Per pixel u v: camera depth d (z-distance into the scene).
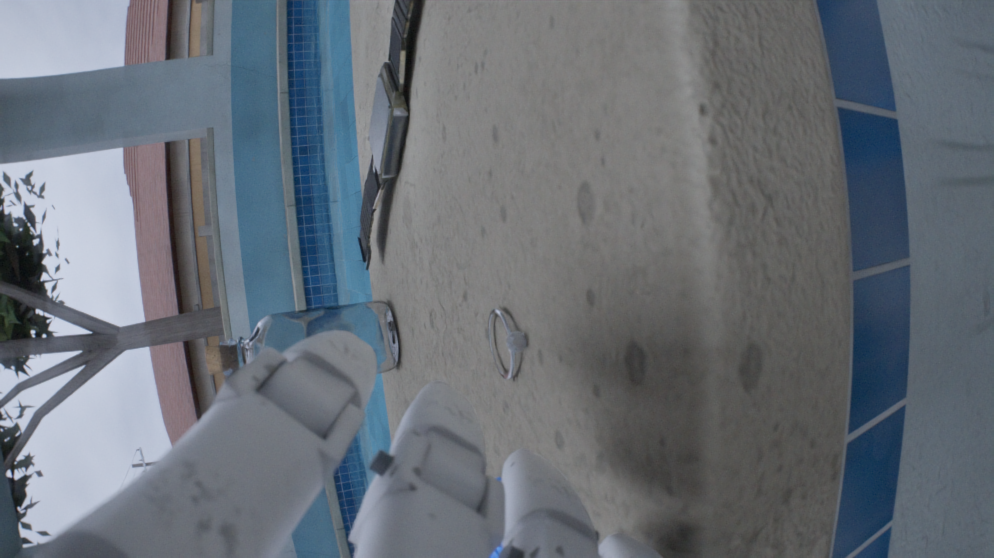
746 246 0.080
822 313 0.089
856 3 0.132
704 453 0.081
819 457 0.091
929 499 0.168
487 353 0.161
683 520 0.084
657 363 0.087
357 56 0.313
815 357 0.089
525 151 0.123
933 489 0.169
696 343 0.080
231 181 2.567
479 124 0.146
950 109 0.165
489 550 0.055
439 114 0.177
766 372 0.083
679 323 0.082
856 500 0.137
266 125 2.623
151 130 2.388
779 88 0.083
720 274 0.079
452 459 0.065
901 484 0.156
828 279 0.089
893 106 0.139
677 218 0.080
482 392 0.169
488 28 0.133
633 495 0.097
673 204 0.080
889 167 0.137
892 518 0.150
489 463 0.171
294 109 2.439
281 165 2.626
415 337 0.245
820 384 0.090
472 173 0.155
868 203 0.131
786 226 0.084
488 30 0.133
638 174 0.086
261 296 2.646
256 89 2.592
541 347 0.127
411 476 0.056
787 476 0.087
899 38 0.148
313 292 2.507
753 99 0.080
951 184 0.165
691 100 0.077
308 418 0.056
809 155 0.087
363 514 0.058
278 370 0.058
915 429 0.157
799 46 0.086
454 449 0.072
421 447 0.063
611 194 0.094
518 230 0.131
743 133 0.079
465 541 0.050
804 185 0.086
